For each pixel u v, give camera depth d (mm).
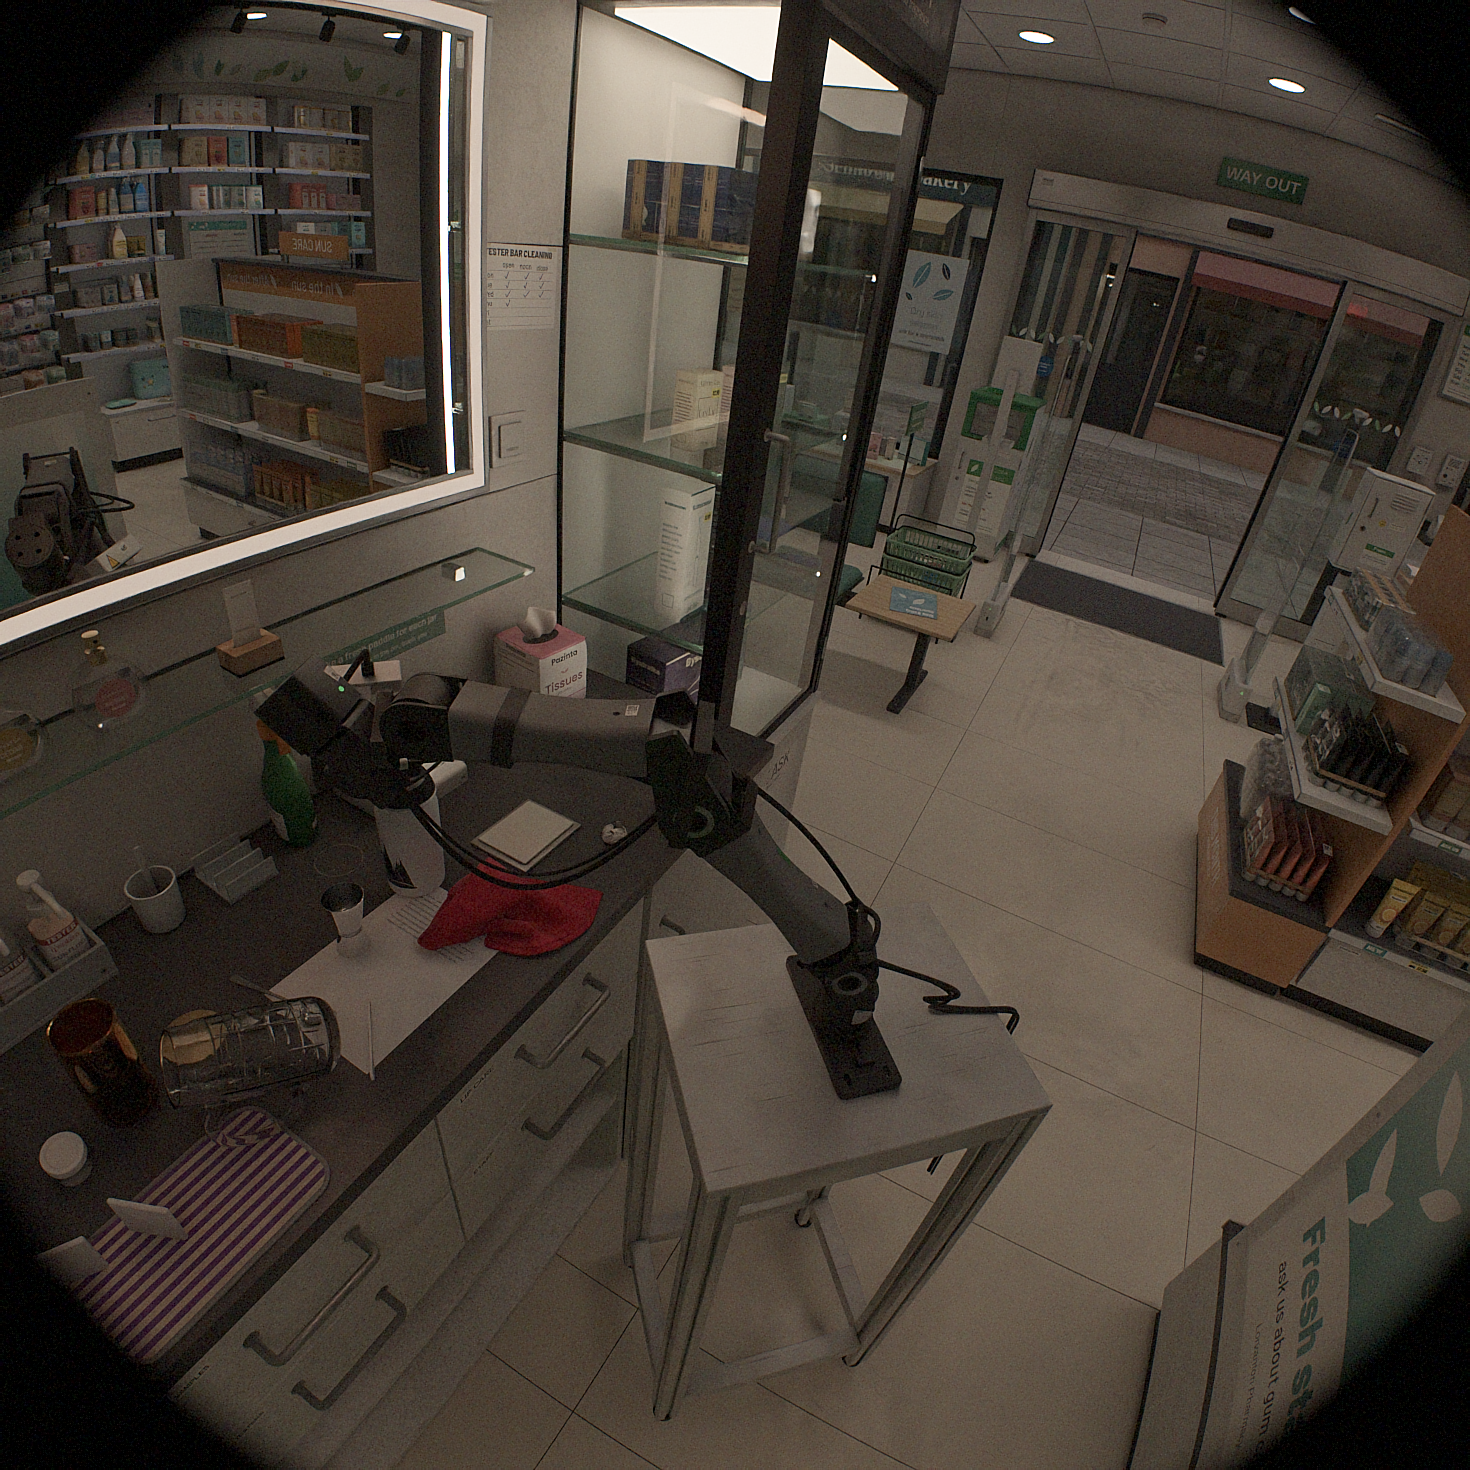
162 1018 764
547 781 1197
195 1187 628
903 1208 1593
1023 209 4571
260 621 924
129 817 845
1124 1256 1537
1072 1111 1835
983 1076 849
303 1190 649
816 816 2677
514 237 1052
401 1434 1052
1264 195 3929
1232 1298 1146
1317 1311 897
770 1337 1349
